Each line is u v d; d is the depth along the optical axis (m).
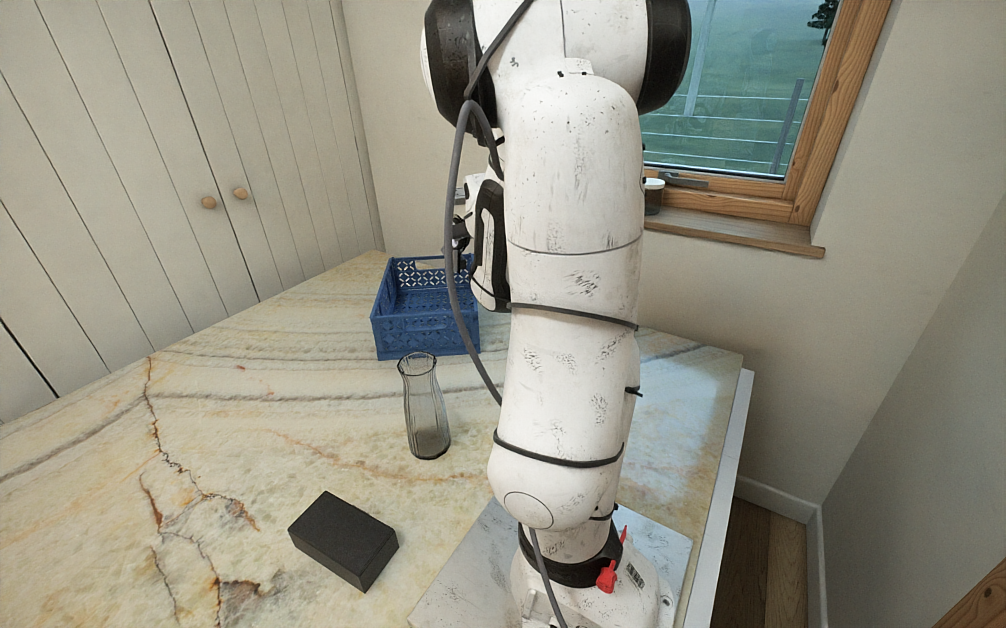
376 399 0.946
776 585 1.267
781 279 1.134
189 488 0.761
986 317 0.802
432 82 0.332
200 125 1.156
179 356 1.089
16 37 0.847
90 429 0.883
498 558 0.634
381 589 0.615
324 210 1.559
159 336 1.194
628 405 0.418
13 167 0.885
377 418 0.898
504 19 0.306
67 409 0.933
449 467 0.791
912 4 0.804
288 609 0.594
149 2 1.011
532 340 0.347
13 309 0.935
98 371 1.093
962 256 0.931
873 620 0.895
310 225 1.524
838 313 1.103
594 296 0.316
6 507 0.734
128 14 0.979
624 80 0.329
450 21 0.309
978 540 0.666
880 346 1.089
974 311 0.845
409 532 0.686
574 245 0.297
